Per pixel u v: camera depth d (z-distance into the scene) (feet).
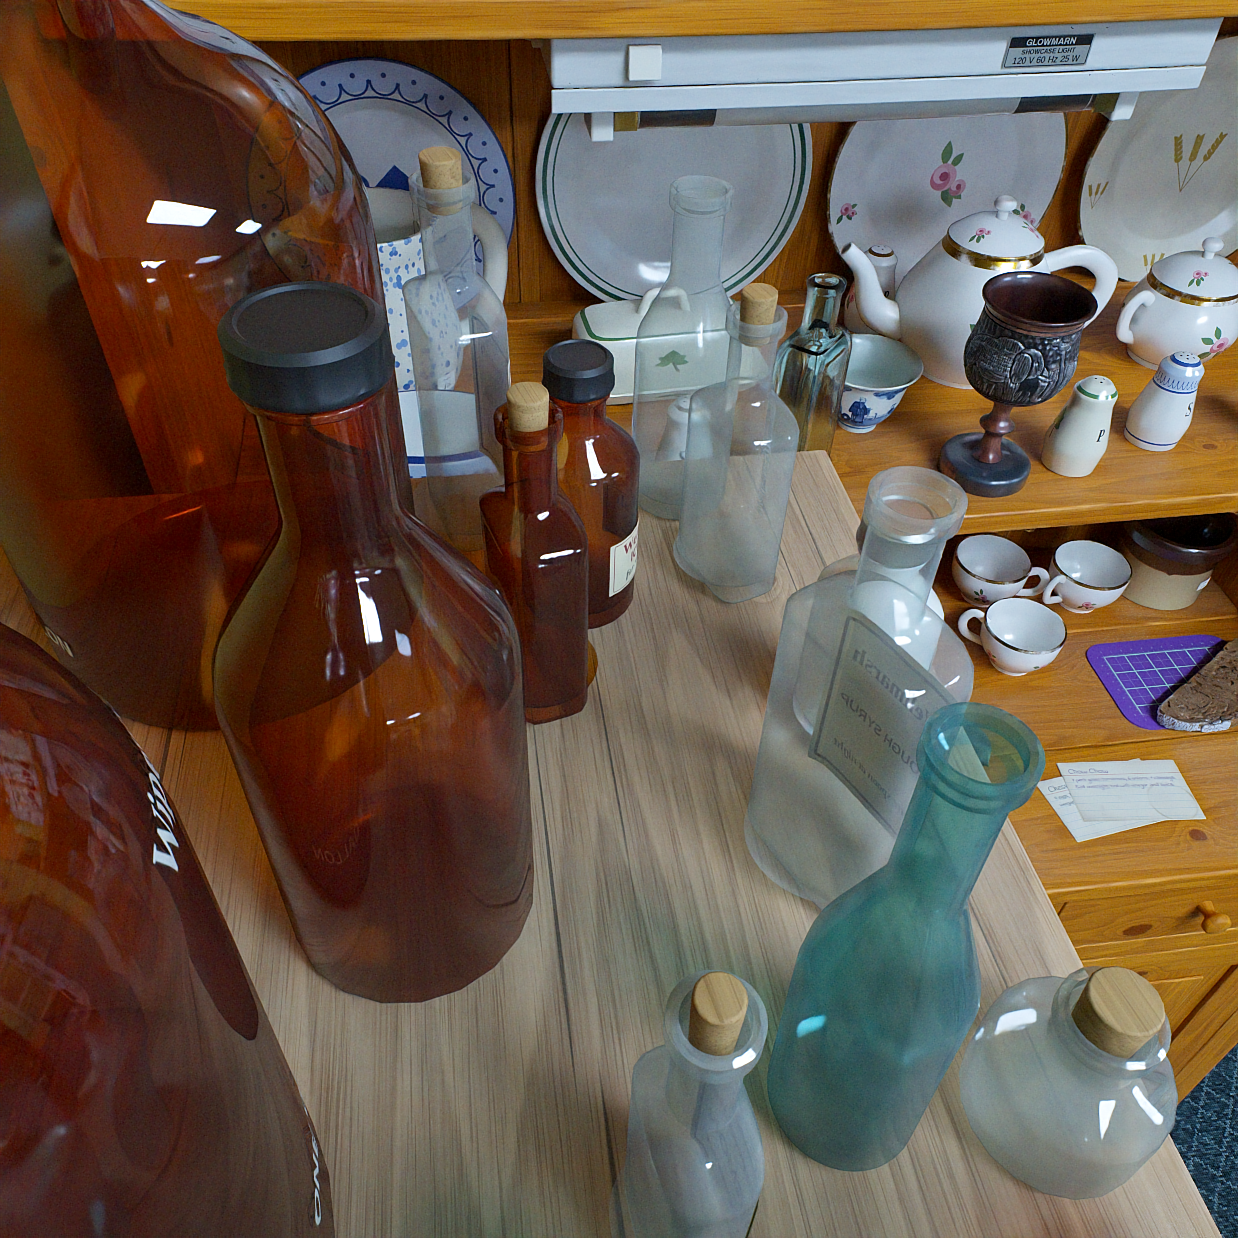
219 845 1.352
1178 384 2.811
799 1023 1.205
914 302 3.030
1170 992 4.336
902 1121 1.134
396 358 2.686
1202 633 4.277
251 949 1.252
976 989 1.241
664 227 3.304
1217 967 4.264
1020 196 3.402
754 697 1.554
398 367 2.699
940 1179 1.095
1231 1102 5.850
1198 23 2.005
